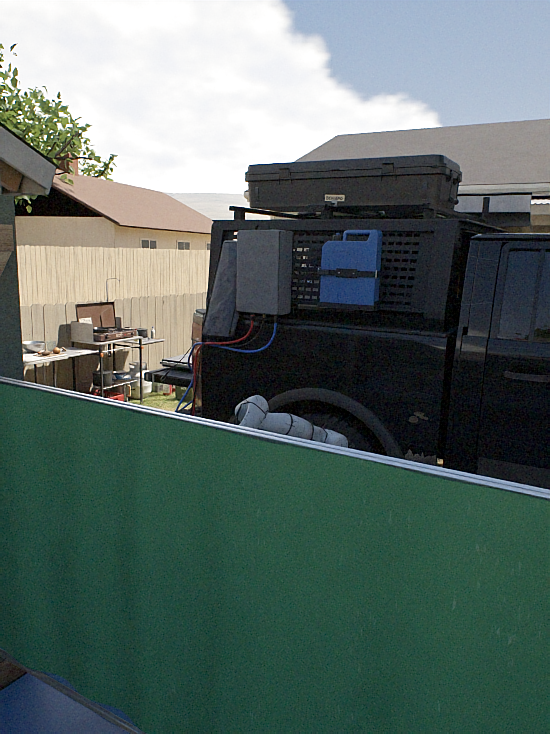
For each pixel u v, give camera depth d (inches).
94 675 53.67
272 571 40.88
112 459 48.24
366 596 37.98
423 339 129.45
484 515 32.94
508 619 33.18
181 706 48.90
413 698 36.66
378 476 36.13
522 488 32.93
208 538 44.09
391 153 501.65
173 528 45.98
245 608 42.59
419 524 34.86
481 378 124.23
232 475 41.60
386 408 135.64
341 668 39.96
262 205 161.93
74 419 49.42
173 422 44.15
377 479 36.21
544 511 31.21
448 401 136.41
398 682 37.14
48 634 56.78
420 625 35.72
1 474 56.16
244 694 43.83
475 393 125.29
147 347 305.22
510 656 33.41
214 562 43.94
